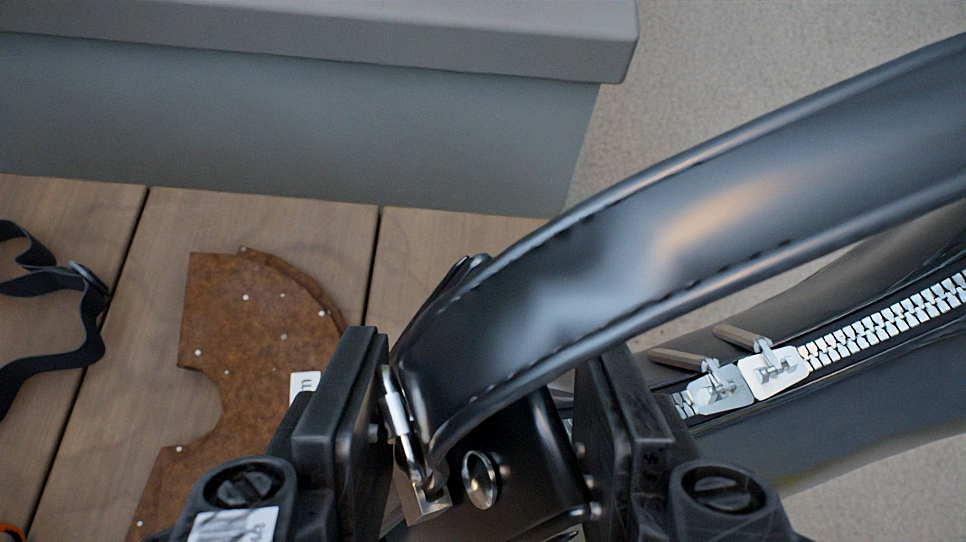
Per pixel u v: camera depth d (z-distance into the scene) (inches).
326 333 15.34
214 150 24.54
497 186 25.24
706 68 63.21
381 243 17.20
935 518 45.20
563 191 25.22
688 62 63.48
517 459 4.23
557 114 21.41
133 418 14.91
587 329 2.97
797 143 2.93
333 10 17.75
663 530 3.11
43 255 16.18
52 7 18.29
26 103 22.94
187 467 13.87
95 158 25.59
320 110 22.09
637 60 63.34
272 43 18.84
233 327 15.32
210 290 15.72
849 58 64.52
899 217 2.72
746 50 64.49
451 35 18.09
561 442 4.05
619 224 3.02
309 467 3.35
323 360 15.04
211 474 3.18
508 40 18.10
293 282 15.90
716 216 2.90
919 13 67.74
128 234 17.05
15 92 22.47
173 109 22.62
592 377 4.06
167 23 18.48
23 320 15.86
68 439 14.65
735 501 3.00
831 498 45.51
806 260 2.77
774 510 2.91
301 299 15.71
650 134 59.32
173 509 13.49
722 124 60.16
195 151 24.69
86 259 16.66
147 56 20.47
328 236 17.24
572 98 20.70
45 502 14.05
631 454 3.36
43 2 18.16
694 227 2.91
